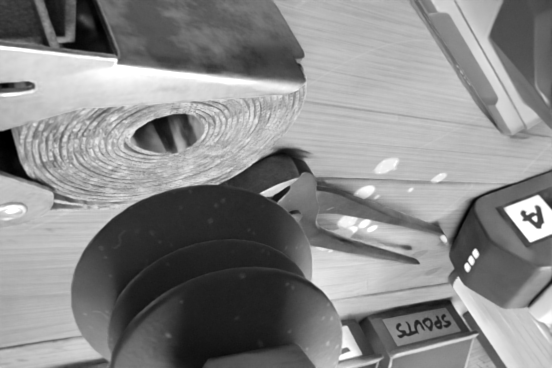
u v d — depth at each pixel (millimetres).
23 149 120
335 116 208
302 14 160
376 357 428
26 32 100
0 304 231
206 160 155
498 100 168
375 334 457
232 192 55
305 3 157
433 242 372
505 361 420
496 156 293
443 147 262
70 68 94
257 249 50
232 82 115
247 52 119
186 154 148
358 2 164
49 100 99
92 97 103
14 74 91
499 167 307
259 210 56
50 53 89
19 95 95
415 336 475
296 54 130
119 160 139
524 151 301
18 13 102
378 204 280
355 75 192
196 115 133
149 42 104
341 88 195
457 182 309
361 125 220
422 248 374
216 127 141
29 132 116
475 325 591
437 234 335
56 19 104
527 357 398
